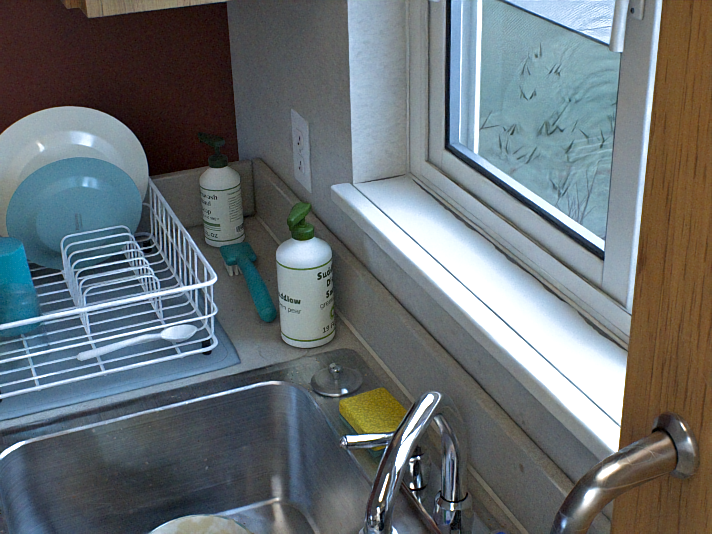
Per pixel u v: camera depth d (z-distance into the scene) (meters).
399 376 1.451
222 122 2.023
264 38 1.773
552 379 1.080
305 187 1.714
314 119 1.626
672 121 0.313
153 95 1.951
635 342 0.352
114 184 1.648
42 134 1.632
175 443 1.442
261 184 1.880
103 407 1.418
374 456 1.310
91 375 1.445
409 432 0.969
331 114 1.555
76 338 1.533
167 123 1.983
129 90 1.931
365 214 1.438
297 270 1.485
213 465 1.477
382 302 1.455
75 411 1.419
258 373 1.482
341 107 1.513
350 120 1.491
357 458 1.311
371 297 1.490
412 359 1.396
